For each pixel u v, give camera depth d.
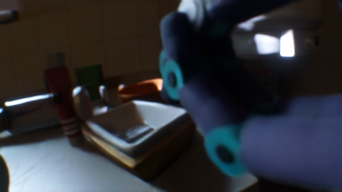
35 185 0.062
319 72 0.753
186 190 0.107
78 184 0.086
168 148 0.129
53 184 0.073
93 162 0.123
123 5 0.489
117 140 0.101
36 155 0.100
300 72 0.862
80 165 0.112
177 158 0.149
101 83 0.377
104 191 0.089
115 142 0.100
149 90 0.326
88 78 0.336
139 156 0.101
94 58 0.459
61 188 0.074
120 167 0.125
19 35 0.251
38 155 0.101
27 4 0.253
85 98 0.233
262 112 0.050
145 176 0.104
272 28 0.401
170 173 0.126
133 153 0.096
